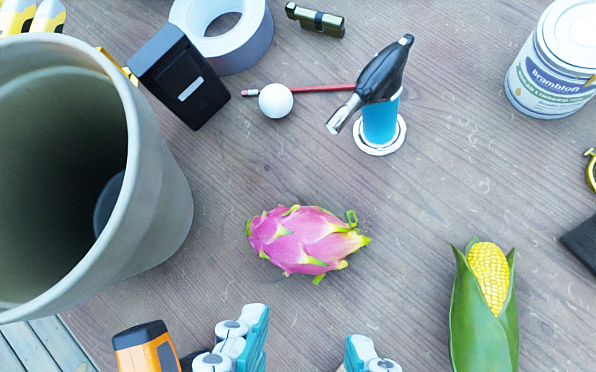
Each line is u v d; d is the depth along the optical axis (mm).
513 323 353
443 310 415
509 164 438
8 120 409
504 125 450
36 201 456
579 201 414
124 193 284
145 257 380
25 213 443
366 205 460
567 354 383
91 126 456
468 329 358
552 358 385
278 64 532
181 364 374
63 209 485
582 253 389
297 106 510
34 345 1355
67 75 384
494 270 367
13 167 432
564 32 364
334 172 478
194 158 523
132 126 297
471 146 451
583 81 363
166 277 489
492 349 344
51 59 368
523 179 431
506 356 343
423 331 414
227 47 497
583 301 391
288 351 437
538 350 389
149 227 343
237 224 487
